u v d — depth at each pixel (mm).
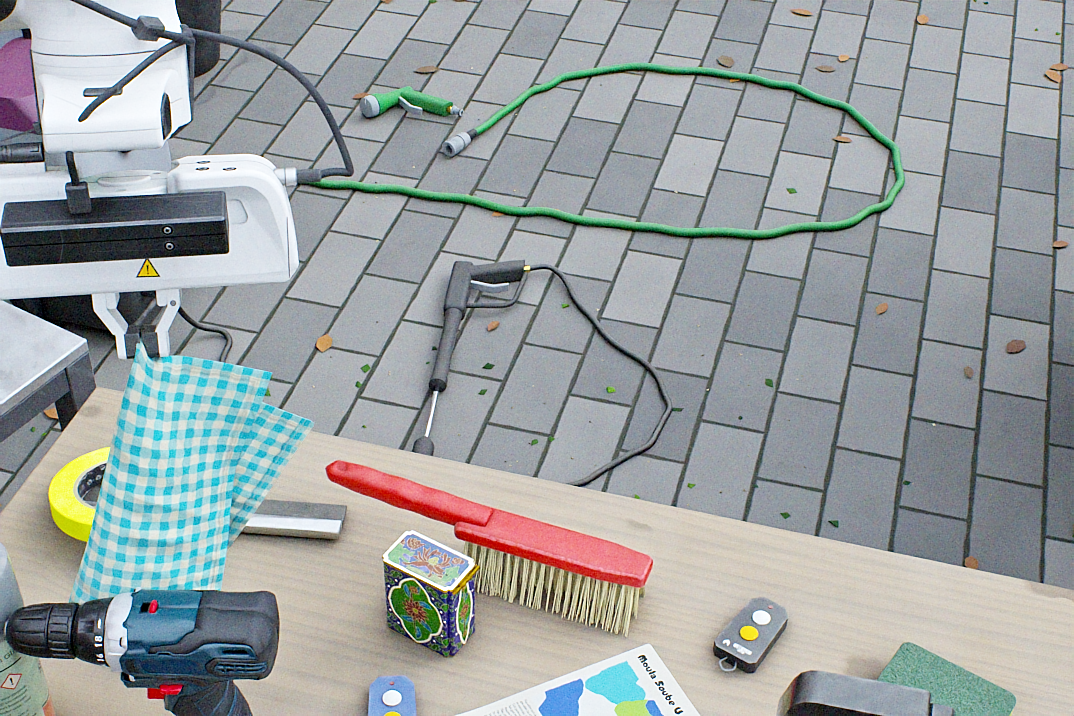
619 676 1213
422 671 1213
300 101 3420
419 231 3053
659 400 2684
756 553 1318
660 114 3413
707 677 1215
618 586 1251
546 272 2959
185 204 883
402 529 1330
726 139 3340
